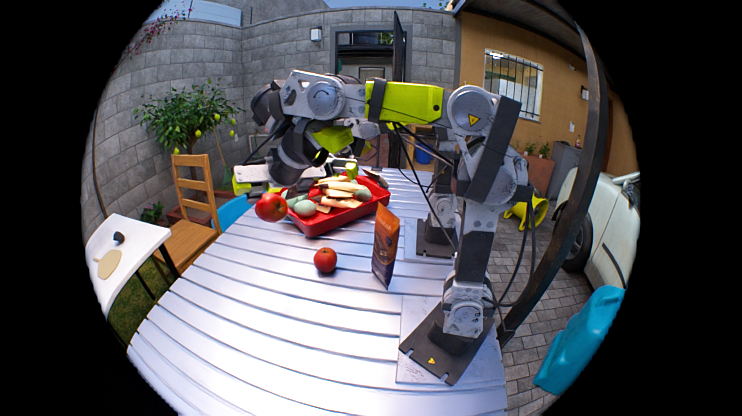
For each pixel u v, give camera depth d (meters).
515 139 2.702
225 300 0.432
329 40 2.550
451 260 0.564
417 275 0.535
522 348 0.914
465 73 2.462
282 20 2.457
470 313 0.272
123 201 1.333
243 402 0.235
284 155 0.291
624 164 1.736
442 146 0.502
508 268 1.552
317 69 2.767
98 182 0.954
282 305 0.443
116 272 0.460
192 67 1.924
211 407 0.201
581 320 0.604
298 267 0.554
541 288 0.691
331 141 0.251
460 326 0.292
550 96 2.266
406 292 0.488
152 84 1.423
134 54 0.946
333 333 0.390
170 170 1.970
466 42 2.258
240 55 2.740
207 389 0.234
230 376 0.283
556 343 0.787
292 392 0.273
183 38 1.585
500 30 2.043
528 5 1.221
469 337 0.297
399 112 0.206
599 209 1.009
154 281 1.245
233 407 0.225
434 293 0.481
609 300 0.448
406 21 2.277
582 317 0.613
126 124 1.228
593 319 0.482
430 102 0.191
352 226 0.730
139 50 0.995
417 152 2.867
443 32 2.258
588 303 0.634
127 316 0.835
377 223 0.458
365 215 0.779
